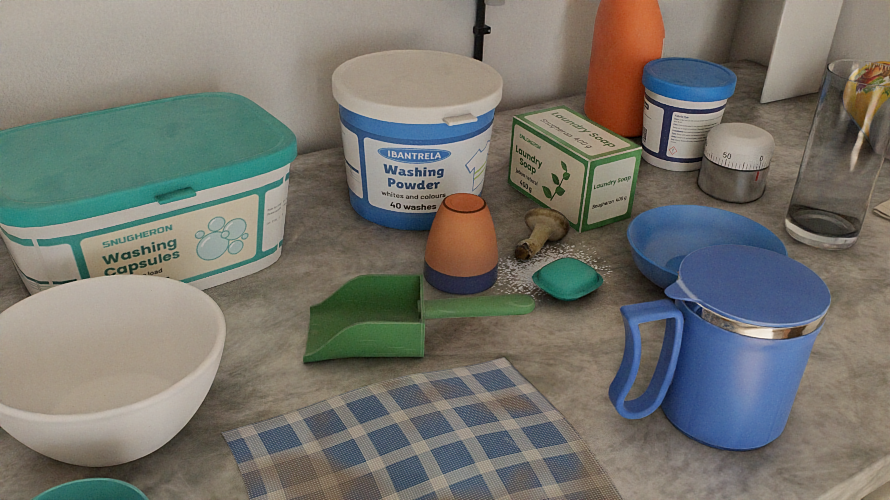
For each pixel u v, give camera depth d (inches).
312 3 33.32
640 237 28.31
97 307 21.92
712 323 19.43
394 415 21.72
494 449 20.79
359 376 23.00
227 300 25.79
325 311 24.98
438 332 24.80
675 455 20.89
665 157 34.31
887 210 31.92
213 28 31.67
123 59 30.43
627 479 20.16
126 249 23.84
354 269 27.50
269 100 34.22
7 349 20.32
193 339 21.62
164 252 24.62
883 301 27.00
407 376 22.97
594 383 23.10
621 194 30.19
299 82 34.57
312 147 36.28
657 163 34.69
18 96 29.12
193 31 31.32
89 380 21.81
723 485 20.10
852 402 22.80
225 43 32.17
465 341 24.48
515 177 32.49
